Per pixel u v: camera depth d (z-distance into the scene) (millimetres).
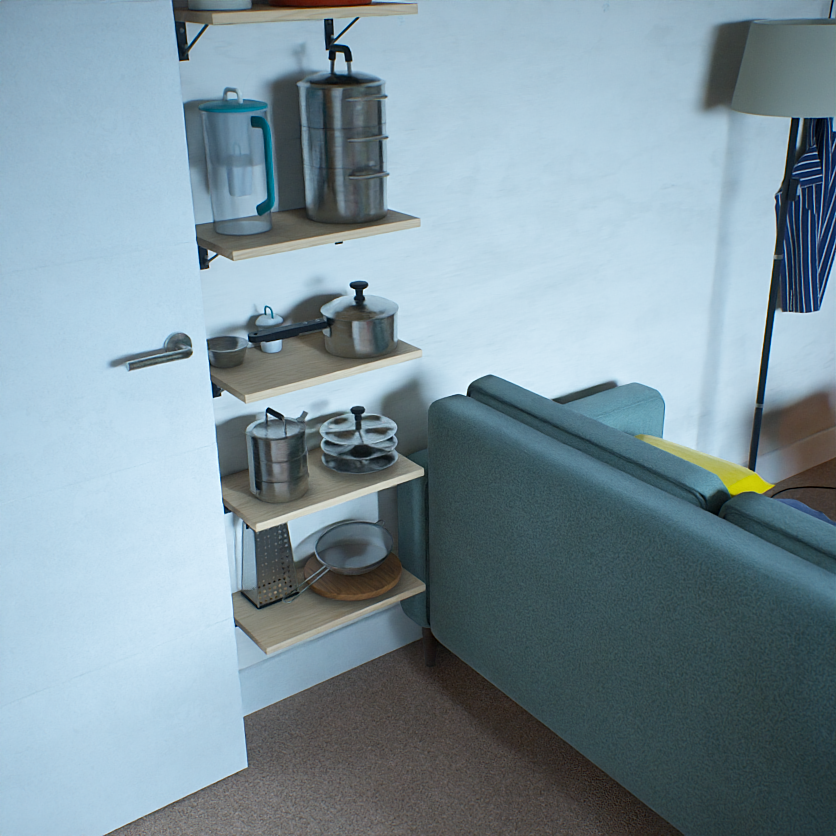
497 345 2731
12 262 1769
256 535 2364
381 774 2416
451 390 2687
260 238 2026
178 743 2294
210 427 2091
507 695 2430
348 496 2283
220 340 2236
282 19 1854
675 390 3222
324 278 2358
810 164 3160
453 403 2363
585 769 2422
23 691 2035
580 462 2083
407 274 2490
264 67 2120
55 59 1709
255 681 2592
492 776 2405
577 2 2530
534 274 2728
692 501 1929
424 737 2526
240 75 2096
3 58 1664
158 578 2131
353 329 2193
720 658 1827
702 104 2893
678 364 3190
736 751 1851
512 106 2514
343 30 2128
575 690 2182
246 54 2089
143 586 2117
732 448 3495
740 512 1848
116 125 1798
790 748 1746
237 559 2463
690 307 3138
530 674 2301
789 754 1752
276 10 1843
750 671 1774
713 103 2917
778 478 3689
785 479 3712
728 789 1890
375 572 2495
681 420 3287
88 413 1932
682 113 2858
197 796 2363
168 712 2252
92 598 2058
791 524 1778
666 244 2988
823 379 3683
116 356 1929
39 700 2061
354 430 2361
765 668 1744
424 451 2560
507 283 2683
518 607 2280
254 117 1955
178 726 2279
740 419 3469
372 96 1995
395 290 2484
